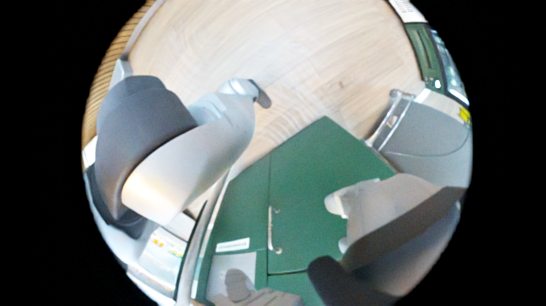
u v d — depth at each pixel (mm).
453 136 162
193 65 549
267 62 580
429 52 240
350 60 559
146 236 63
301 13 432
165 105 60
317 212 280
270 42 525
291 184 421
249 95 324
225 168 101
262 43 526
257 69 597
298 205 335
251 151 840
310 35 502
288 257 227
